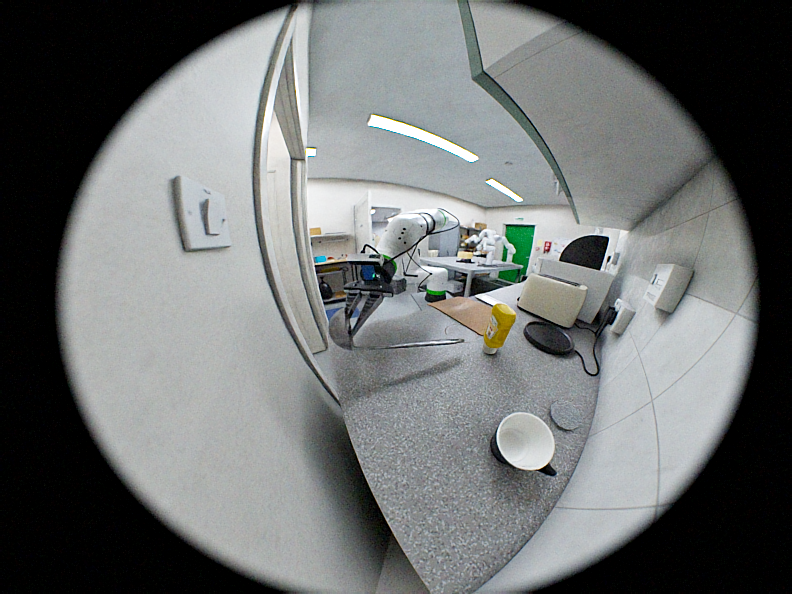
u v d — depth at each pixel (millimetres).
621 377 118
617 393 104
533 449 106
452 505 68
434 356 351
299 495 63
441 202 3281
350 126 816
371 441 159
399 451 145
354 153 1346
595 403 142
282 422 143
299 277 1073
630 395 75
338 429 372
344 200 2324
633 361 108
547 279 446
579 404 156
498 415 188
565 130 74
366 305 342
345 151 1266
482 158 1370
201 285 84
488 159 1364
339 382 267
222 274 120
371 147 1250
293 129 371
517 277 2658
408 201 2909
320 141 963
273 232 831
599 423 96
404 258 930
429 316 546
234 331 129
